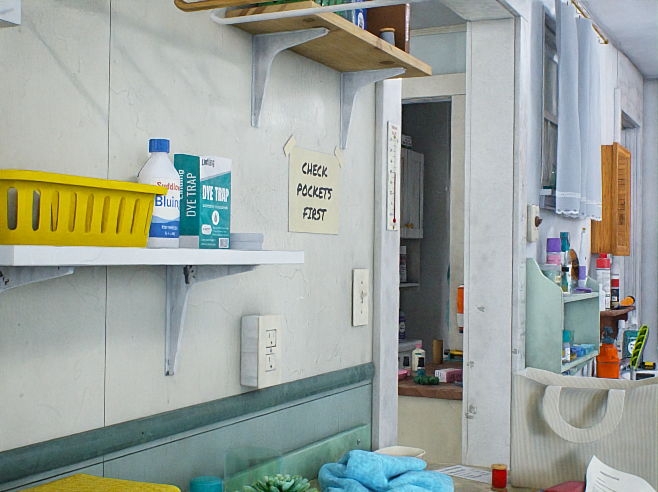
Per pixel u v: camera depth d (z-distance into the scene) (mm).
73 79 1128
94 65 1162
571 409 1607
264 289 1546
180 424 1320
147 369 1263
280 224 1593
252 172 1508
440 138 6008
